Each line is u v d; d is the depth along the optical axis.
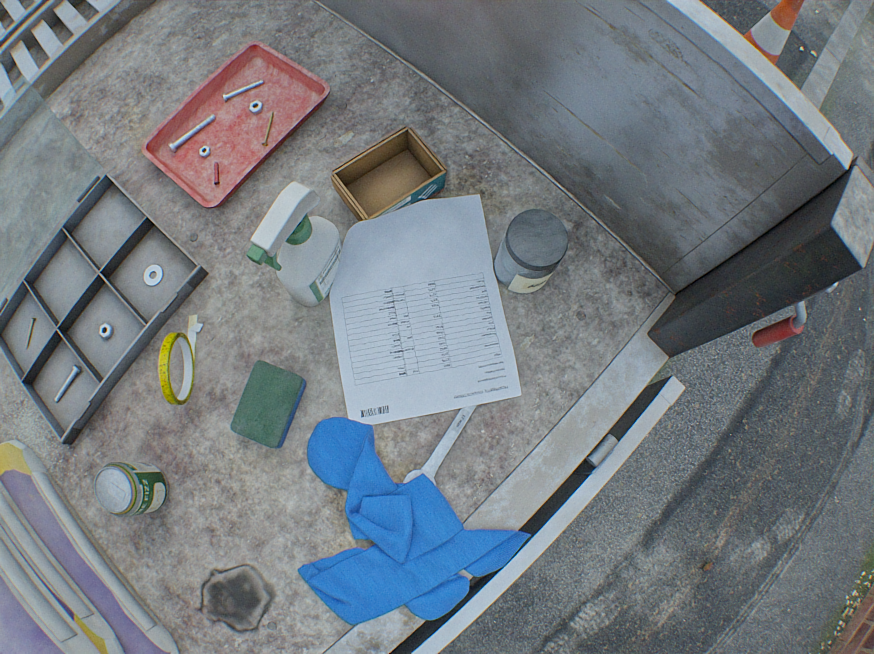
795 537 1.566
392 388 0.722
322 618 0.661
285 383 0.691
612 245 0.771
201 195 0.765
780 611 1.506
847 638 1.404
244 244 0.761
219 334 0.734
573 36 0.527
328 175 0.784
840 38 2.083
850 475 1.609
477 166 0.791
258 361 0.696
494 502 0.696
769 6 2.081
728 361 1.692
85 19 0.807
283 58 0.788
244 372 0.725
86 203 0.747
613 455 0.735
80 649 0.391
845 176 0.371
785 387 1.677
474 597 0.694
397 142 0.757
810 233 0.382
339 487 0.690
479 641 1.503
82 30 0.773
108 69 0.829
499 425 0.718
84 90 0.820
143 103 0.810
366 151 0.733
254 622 0.656
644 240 0.725
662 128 0.538
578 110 0.623
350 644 0.653
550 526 0.715
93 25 0.780
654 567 1.554
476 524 0.690
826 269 0.383
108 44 0.843
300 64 0.825
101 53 0.838
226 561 0.672
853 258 0.345
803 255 0.398
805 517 1.581
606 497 1.599
